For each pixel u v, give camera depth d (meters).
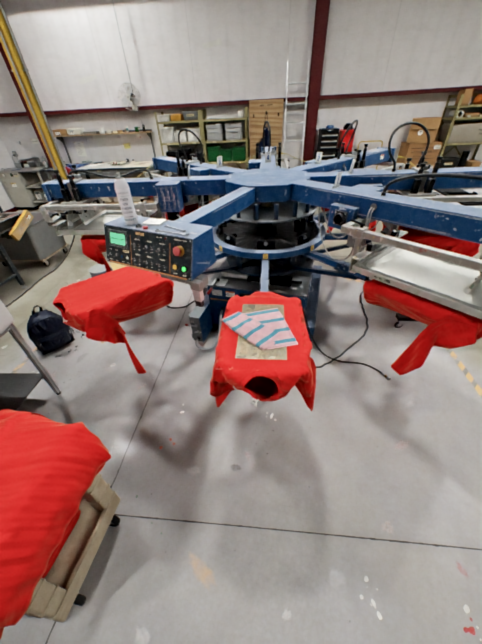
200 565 1.379
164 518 1.544
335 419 1.975
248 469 1.730
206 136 5.989
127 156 6.382
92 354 2.622
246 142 5.614
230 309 1.543
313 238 2.379
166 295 1.978
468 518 1.485
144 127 5.840
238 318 1.475
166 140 5.752
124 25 5.060
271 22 4.871
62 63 5.468
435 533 1.440
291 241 2.349
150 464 1.782
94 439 1.120
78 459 1.037
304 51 5.058
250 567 1.365
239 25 4.928
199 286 1.314
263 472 1.712
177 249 1.250
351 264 1.668
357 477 1.667
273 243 2.159
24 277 3.949
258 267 2.515
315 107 5.344
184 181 2.272
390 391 2.143
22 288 3.691
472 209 1.377
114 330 1.775
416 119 5.195
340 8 4.702
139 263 1.428
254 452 1.813
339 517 1.511
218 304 2.616
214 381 1.247
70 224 2.441
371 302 1.855
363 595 1.272
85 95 5.749
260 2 4.739
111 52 5.302
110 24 5.069
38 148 6.448
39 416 1.184
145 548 1.442
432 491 1.592
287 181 2.069
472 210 1.365
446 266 1.680
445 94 5.253
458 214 1.350
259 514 1.538
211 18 4.906
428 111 5.425
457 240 2.237
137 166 5.735
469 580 1.298
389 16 4.711
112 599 1.299
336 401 2.093
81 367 2.493
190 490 1.650
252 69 5.270
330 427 1.928
